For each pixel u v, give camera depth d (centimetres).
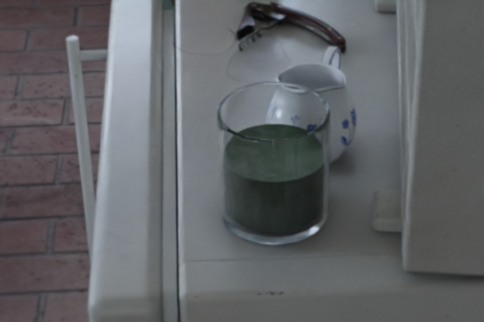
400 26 109.2
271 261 89.3
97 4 305.6
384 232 91.8
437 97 78.0
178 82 110.2
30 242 228.6
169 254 92.7
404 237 85.0
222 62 112.7
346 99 97.0
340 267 88.6
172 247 93.4
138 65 113.3
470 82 77.2
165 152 103.8
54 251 226.3
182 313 87.3
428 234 83.9
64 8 304.0
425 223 83.4
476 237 83.6
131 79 111.3
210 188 96.8
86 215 135.4
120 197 96.7
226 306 86.9
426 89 77.7
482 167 80.5
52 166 248.5
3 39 291.9
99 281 88.6
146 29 118.9
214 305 86.8
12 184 243.7
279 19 117.2
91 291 88.2
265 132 93.1
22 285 218.7
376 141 101.7
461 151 80.0
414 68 81.5
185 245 91.0
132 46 116.2
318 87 101.0
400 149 97.1
